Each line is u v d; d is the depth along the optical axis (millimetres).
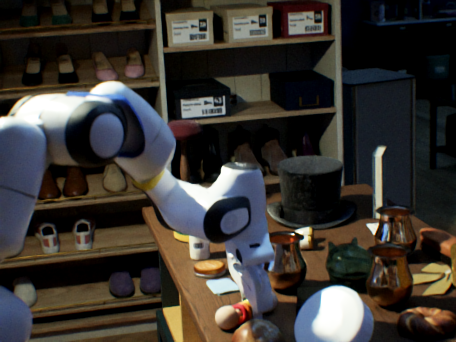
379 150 2531
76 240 3964
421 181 6268
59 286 4128
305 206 2478
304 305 1717
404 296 1890
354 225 2468
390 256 1948
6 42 3978
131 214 4235
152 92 4085
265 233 1820
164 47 3812
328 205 2488
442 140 7437
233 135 4287
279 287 2015
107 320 4005
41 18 3838
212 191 1746
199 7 4042
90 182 4024
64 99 1451
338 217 2529
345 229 2439
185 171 2628
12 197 1360
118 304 4012
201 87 3949
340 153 4053
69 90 3756
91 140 1395
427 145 7298
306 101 3981
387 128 5070
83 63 4017
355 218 2528
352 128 4981
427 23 8938
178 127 2565
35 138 1388
